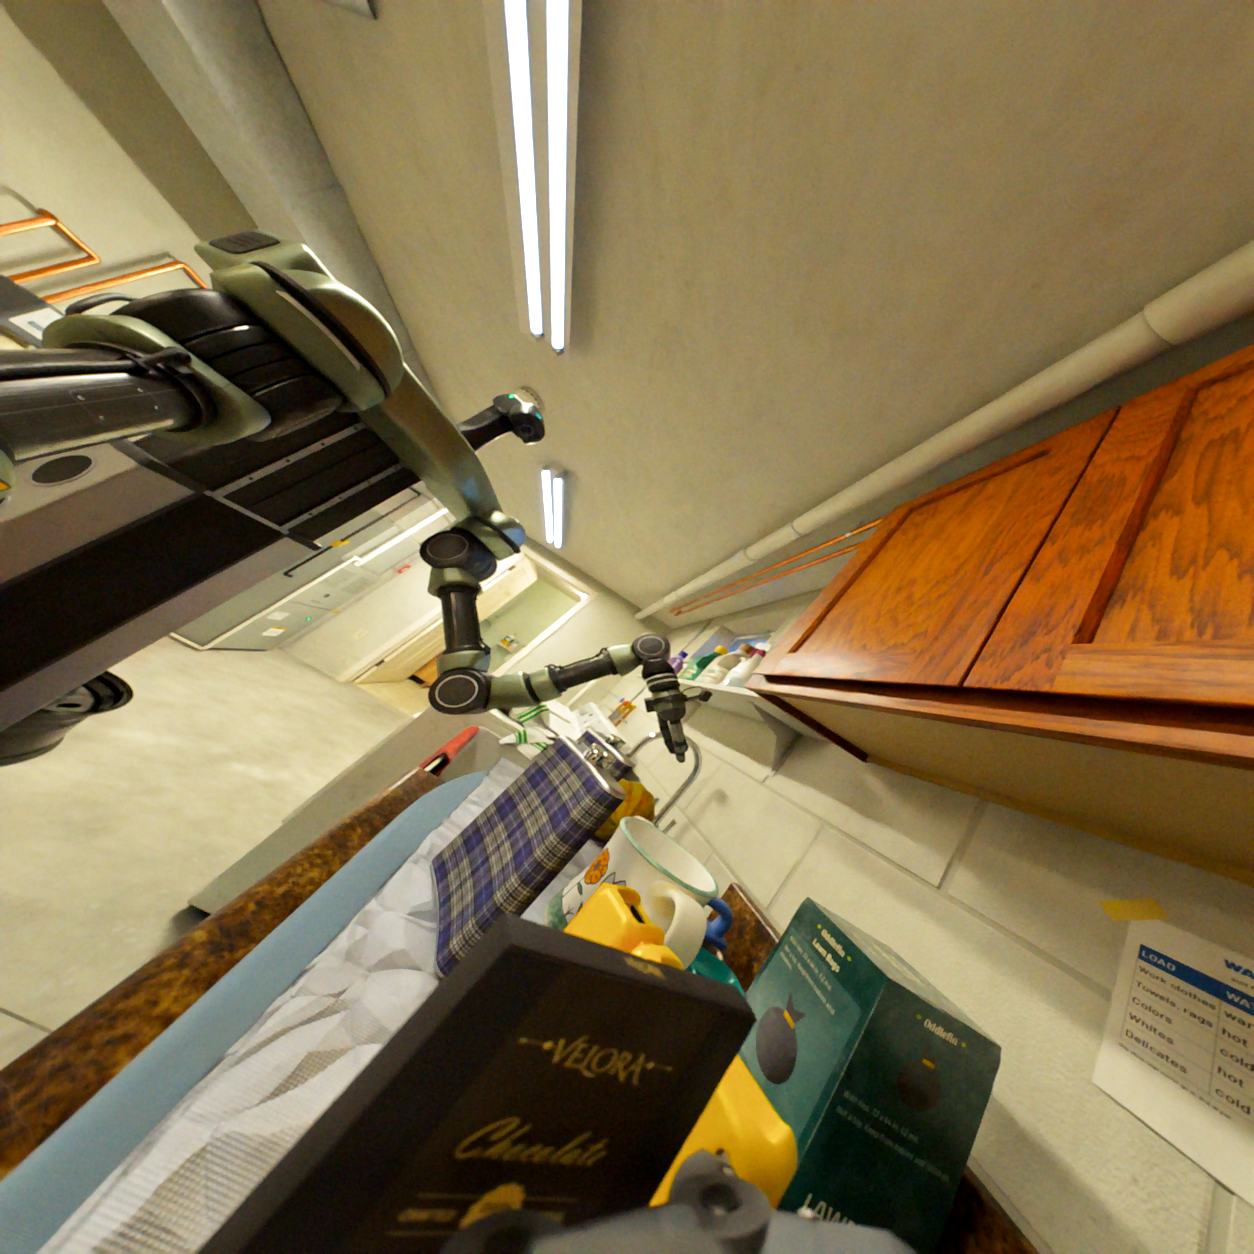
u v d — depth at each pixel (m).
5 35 0.881
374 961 0.167
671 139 0.629
